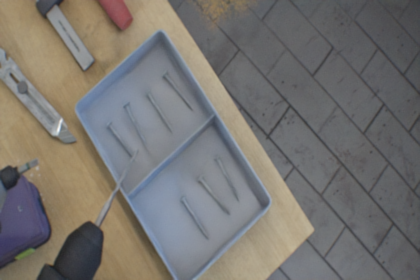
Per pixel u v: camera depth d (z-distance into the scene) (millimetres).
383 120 1732
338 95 1741
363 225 1674
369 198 1689
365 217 1678
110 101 885
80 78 894
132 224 857
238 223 858
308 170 1698
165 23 914
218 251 850
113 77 872
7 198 783
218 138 880
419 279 1651
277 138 1712
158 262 849
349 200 1686
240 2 1782
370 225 1675
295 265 1648
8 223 773
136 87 890
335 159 1706
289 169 1697
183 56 905
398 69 1764
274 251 857
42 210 823
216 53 1752
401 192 1695
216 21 1770
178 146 876
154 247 852
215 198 858
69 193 862
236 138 885
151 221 855
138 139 876
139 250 851
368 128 1726
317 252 1657
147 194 862
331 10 1789
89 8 915
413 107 1743
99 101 884
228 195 865
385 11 1796
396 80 1756
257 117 1721
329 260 1654
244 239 858
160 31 870
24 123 879
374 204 1686
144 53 892
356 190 1692
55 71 895
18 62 895
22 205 788
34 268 841
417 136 1727
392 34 1783
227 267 851
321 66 1755
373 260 1657
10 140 873
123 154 871
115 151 871
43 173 866
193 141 878
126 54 903
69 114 883
